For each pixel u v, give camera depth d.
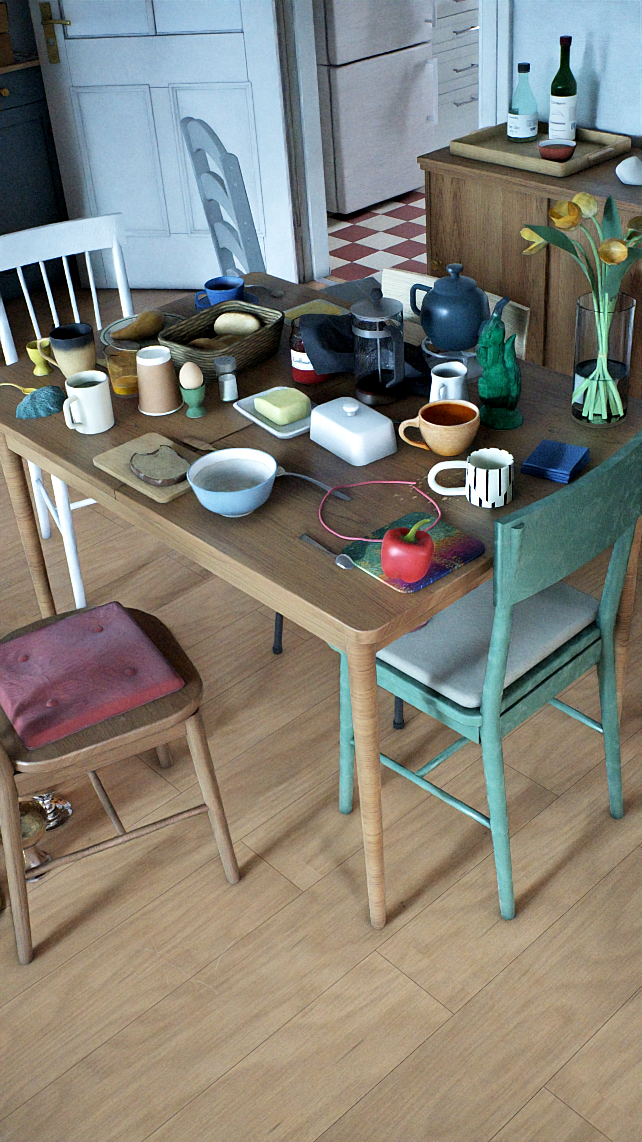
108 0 4.342
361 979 2.109
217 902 2.274
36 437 2.271
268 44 4.295
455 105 5.828
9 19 4.766
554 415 2.199
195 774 2.567
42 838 2.442
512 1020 2.019
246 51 4.325
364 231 5.372
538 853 2.318
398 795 2.474
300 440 2.187
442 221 3.615
